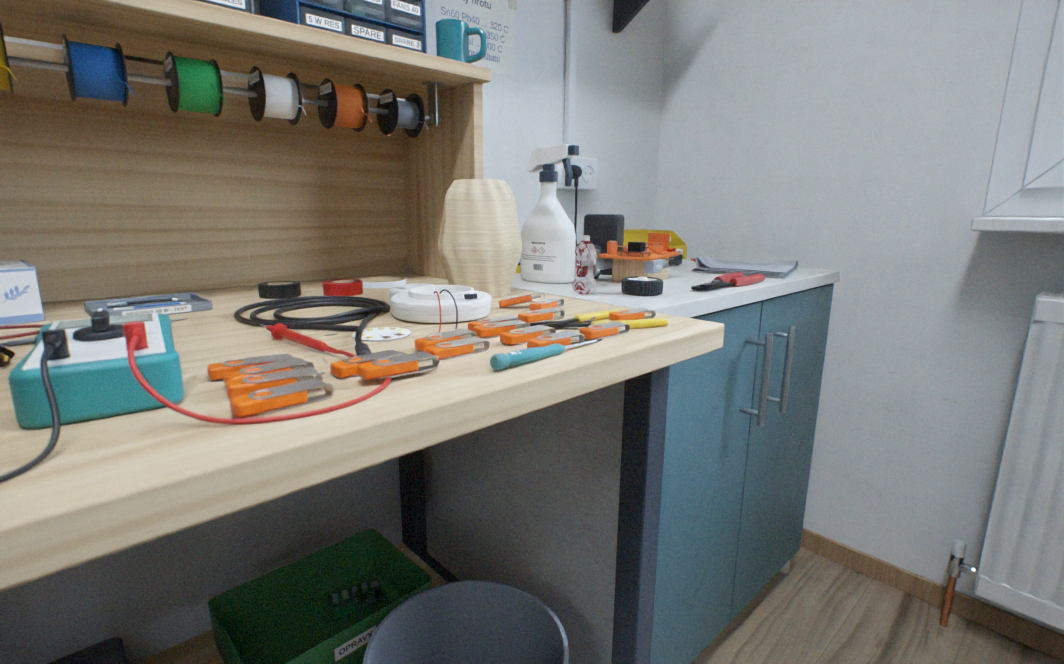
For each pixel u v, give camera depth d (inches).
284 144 35.55
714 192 60.43
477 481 42.05
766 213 56.53
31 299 23.77
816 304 45.38
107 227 30.01
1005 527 41.82
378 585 40.70
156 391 12.50
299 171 36.47
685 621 37.88
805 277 41.96
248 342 20.61
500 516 40.41
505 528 40.15
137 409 13.42
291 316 25.59
